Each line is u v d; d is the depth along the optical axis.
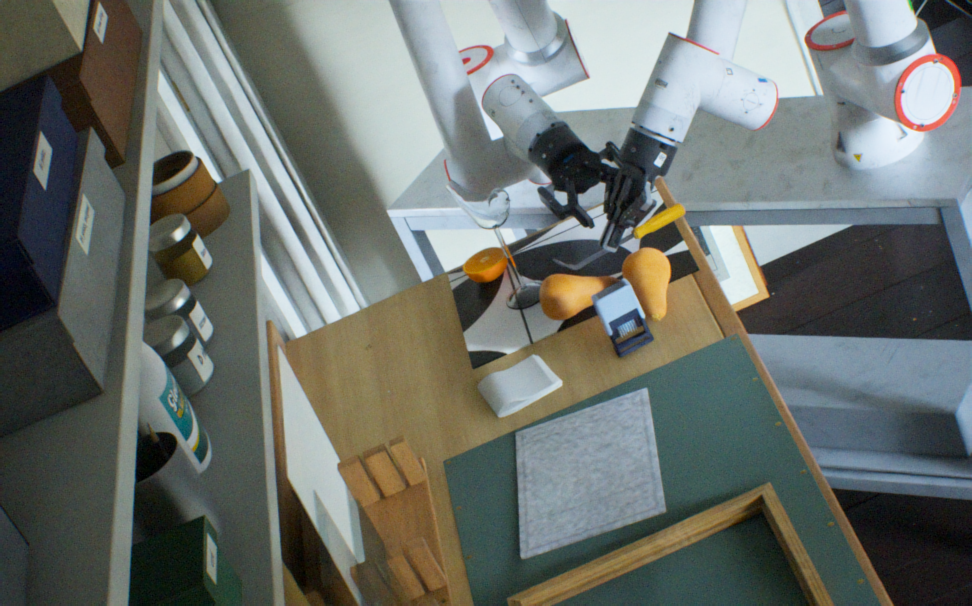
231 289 2.077
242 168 3.771
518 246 2.789
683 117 2.467
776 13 3.880
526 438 2.350
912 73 2.524
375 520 2.328
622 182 2.517
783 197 2.775
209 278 2.126
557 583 2.055
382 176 3.938
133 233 1.413
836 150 2.774
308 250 3.901
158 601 1.471
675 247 2.598
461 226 3.220
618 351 2.427
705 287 2.486
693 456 2.182
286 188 3.821
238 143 3.743
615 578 2.055
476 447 2.386
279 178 3.808
